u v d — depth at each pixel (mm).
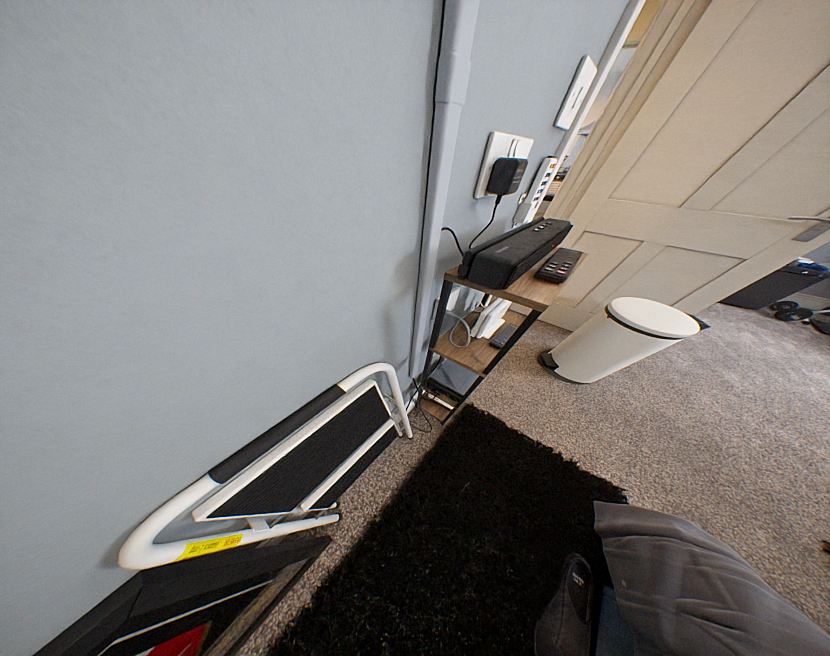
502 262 266
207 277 139
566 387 1206
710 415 1113
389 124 165
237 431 249
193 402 185
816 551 730
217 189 118
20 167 78
